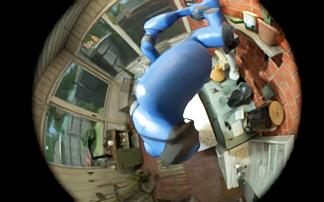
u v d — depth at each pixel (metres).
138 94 0.125
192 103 0.866
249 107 0.547
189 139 0.132
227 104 0.667
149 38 0.426
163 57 0.127
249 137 0.460
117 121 1.927
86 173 0.618
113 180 1.011
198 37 0.249
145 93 0.115
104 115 1.664
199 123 0.760
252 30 0.174
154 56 0.633
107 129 1.573
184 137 0.126
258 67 0.340
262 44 0.144
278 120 0.145
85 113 1.171
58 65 0.574
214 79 0.758
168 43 1.559
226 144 0.555
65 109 0.771
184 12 0.318
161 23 0.342
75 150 1.986
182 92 0.118
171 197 1.036
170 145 0.128
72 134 2.210
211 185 0.887
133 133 2.019
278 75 0.163
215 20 0.163
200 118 0.773
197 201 0.771
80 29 0.598
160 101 0.113
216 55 0.801
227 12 0.286
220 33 0.176
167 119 0.137
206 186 0.919
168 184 1.226
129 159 1.359
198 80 0.125
